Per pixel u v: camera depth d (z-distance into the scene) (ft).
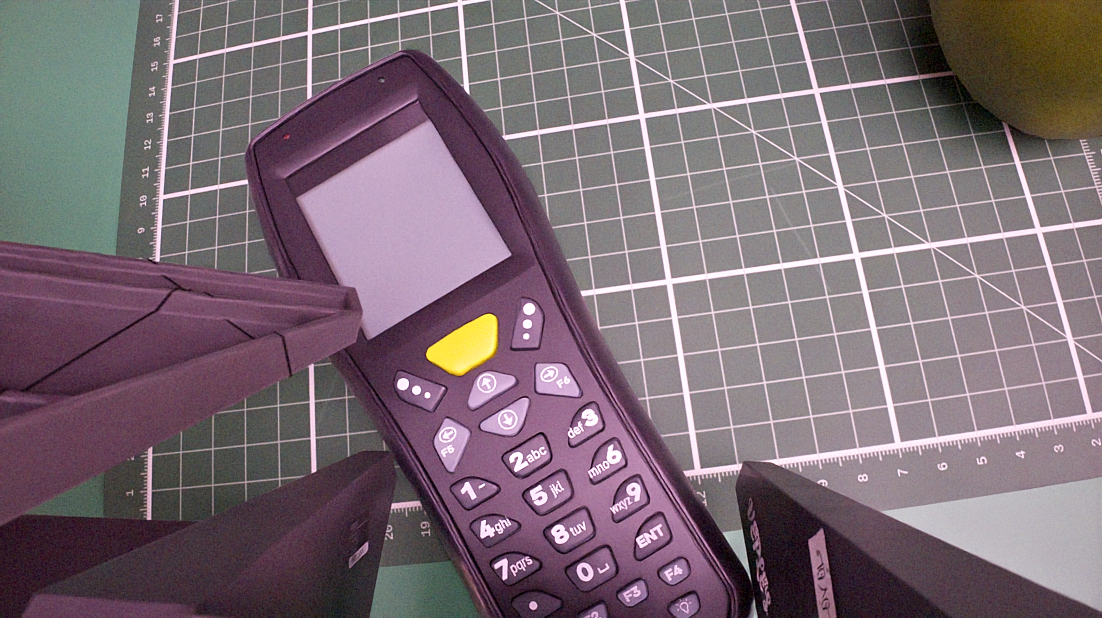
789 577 0.431
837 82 0.693
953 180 0.652
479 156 0.595
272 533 0.336
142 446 0.308
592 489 0.521
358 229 0.601
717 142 0.692
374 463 0.508
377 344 0.567
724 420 0.624
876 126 0.676
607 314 0.662
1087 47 0.489
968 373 0.606
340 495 0.421
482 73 0.746
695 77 0.714
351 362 0.562
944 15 0.577
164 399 0.305
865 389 0.614
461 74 0.749
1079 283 0.612
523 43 0.750
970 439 0.592
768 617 0.468
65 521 0.474
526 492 0.521
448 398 0.549
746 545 0.532
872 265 0.642
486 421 0.537
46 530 0.464
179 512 0.665
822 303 0.639
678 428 0.627
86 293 0.353
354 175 0.614
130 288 0.358
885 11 0.707
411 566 0.635
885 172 0.663
